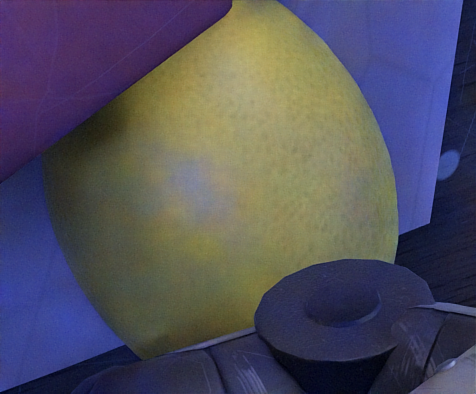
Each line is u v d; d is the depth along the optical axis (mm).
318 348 183
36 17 207
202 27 223
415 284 194
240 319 255
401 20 336
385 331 185
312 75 261
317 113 258
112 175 254
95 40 214
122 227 255
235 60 255
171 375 184
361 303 190
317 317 189
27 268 319
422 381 178
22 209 309
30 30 208
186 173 250
